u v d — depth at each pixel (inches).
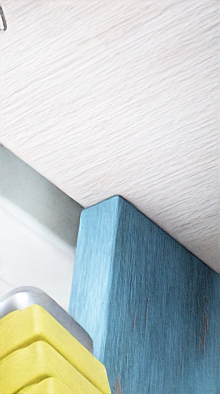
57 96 13.68
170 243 15.88
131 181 15.02
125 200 15.32
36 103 13.83
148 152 14.46
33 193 16.55
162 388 14.38
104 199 15.43
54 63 13.19
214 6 12.19
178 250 15.99
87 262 14.83
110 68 13.17
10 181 16.19
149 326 14.65
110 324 13.94
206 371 15.42
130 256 14.89
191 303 15.75
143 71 13.17
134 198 15.34
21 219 16.17
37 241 16.51
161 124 13.96
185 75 13.16
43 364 4.78
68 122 14.09
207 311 16.04
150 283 15.05
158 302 15.05
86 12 12.44
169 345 14.88
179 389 14.70
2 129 14.33
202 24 12.43
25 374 4.80
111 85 13.42
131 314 14.41
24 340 5.02
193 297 15.86
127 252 14.86
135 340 14.27
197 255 16.41
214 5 12.17
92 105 13.77
